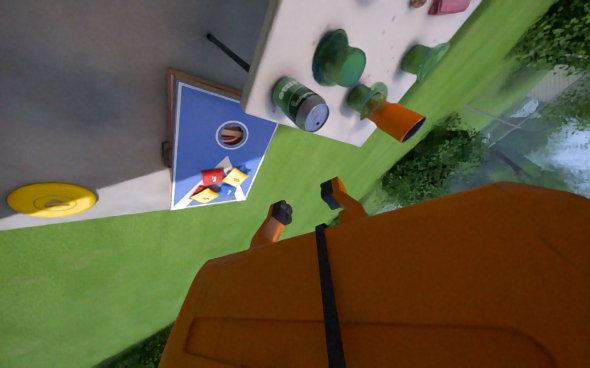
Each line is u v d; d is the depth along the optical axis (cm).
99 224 117.7
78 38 56.6
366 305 5.2
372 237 6.5
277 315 6.8
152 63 70.2
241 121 96.0
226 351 7.4
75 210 92.9
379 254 5.9
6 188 73.5
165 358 9.1
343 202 9.5
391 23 36.1
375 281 5.5
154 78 73.9
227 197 139.8
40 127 66.2
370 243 6.4
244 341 7.2
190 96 73.7
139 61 67.8
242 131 108.3
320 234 8.0
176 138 83.3
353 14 30.2
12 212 80.8
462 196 5.6
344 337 5.3
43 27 51.9
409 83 58.1
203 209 167.4
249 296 8.3
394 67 47.4
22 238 97.5
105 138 79.7
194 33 70.6
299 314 6.3
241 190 143.3
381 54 41.0
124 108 75.6
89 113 70.8
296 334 6.2
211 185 119.7
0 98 56.7
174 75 70.9
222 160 108.9
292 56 29.7
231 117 91.0
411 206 6.4
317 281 6.7
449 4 39.2
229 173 117.2
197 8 66.0
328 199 11.2
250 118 97.8
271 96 33.1
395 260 5.5
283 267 8.2
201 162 101.3
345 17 29.8
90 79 64.3
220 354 7.5
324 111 28.0
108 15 56.5
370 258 6.0
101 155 83.6
